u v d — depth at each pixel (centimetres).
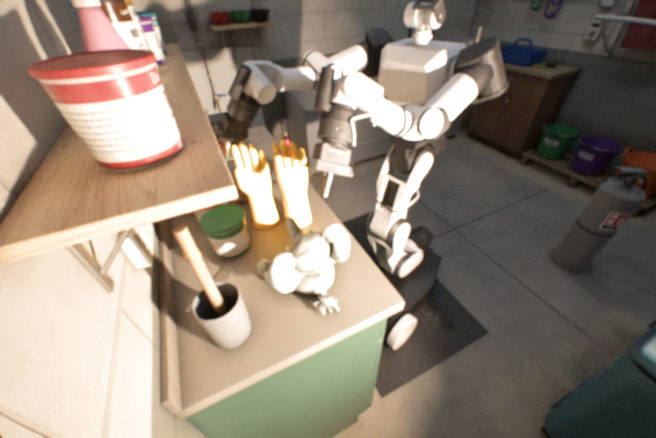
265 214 93.5
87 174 37.0
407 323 143.1
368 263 83.3
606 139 256.7
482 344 153.9
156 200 32.0
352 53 100.7
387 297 74.1
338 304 72.9
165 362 56.6
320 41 278.3
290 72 88.5
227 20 224.1
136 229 59.4
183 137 45.4
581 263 185.4
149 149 36.6
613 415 87.6
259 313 71.5
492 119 314.5
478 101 88.5
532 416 127.9
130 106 33.0
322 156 66.1
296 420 90.5
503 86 84.6
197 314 59.5
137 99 33.3
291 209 92.6
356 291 75.9
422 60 87.8
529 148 304.6
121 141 34.4
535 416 127.9
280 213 102.6
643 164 239.5
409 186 117.6
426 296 166.8
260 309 72.3
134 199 32.2
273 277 61.5
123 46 47.7
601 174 260.7
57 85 29.7
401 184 119.5
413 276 169.7
